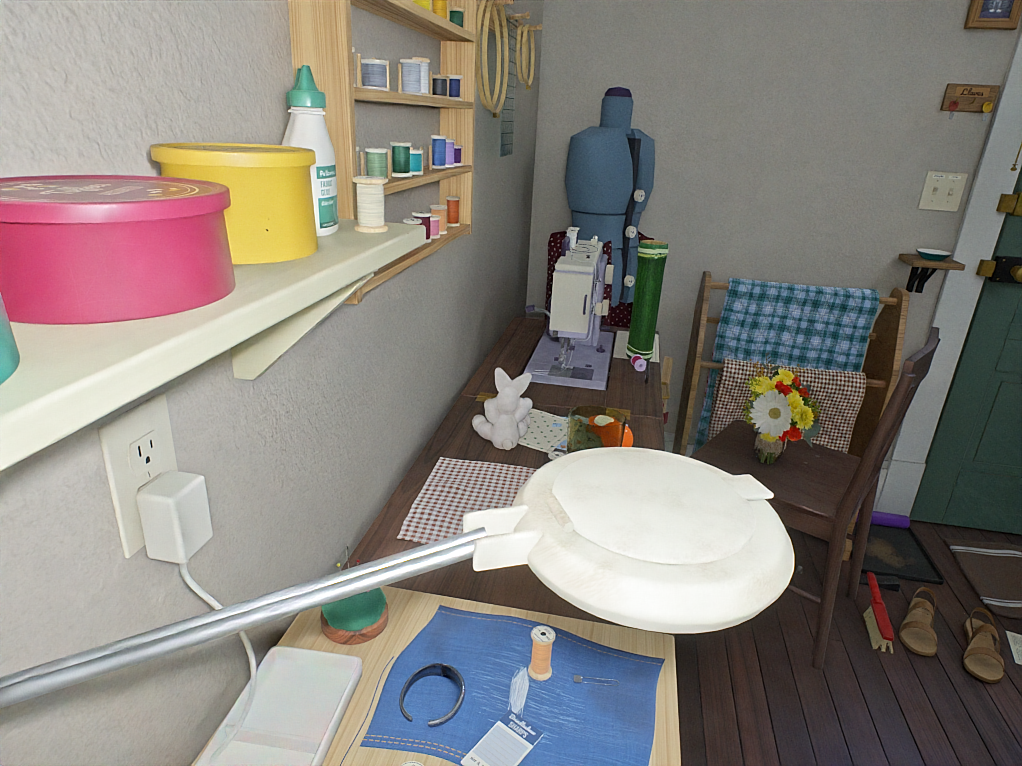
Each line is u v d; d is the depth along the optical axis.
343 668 0.687
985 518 2.394
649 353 1.688
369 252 0.498
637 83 2.107
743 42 2.011
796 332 2.088
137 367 0.271
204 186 0.372
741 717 1.604
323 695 0.657
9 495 0.411
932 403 2.279
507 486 1.092
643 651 0.739
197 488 0.532
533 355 1.704
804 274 2.223
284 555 0.782
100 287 0.301
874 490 1.903
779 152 2.102
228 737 0.587
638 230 2.272
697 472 0.365
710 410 2.249
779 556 0.310
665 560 0.295
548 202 2.294
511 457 1.188
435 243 1.027
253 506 0.700
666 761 0.612
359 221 0.573
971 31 1.896
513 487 1.089
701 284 2.154
